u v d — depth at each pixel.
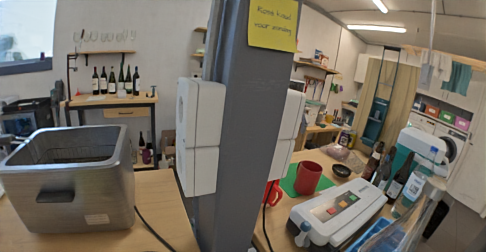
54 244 0.226
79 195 0.252
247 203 0.315
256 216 0.346
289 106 0.282
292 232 0.407
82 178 0.247
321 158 0.887
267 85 0.238
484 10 0.602
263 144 0.276
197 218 0.919
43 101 1.126
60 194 0.221
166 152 1.927
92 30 1.326
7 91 0.952
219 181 0.268
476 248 0.737
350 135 1.067
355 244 0.349
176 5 1.657
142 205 0.431
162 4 1.582
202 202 0.359
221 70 0.232
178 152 0.288
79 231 0.270
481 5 0.585
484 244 0.656
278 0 0.193
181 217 0.426
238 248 0.370
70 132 0.365
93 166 0.256
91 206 0.271
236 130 0.243
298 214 0.396
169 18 1.689
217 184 0.271
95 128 0.402
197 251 0.342
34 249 0.188
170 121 2.182
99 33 1.381
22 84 1.052
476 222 1.282
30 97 1.159
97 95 1.473
